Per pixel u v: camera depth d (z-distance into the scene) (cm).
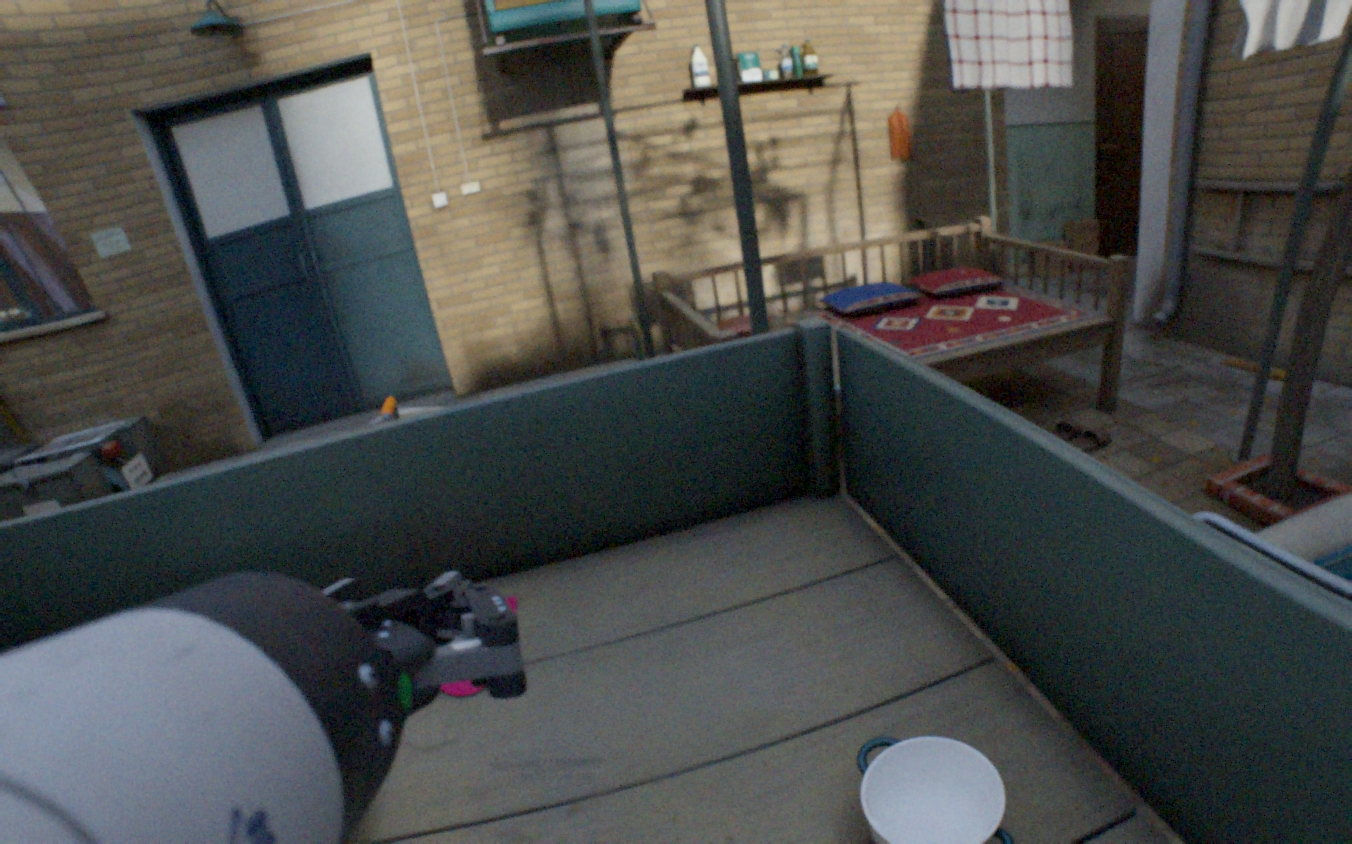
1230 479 200.2
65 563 87.5
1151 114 318.1
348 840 63.1
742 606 93.9
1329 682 35.1
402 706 16.1
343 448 93.3
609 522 109.2
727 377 104.5
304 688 11.8
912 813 57.5
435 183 377.7
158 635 10.1
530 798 67.2
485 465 100.1
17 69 295.1
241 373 400.6
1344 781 35.7
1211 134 288.1
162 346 365.9
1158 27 297.8
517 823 64.2
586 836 62.0
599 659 87.2
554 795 67.3
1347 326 251.8
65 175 316.4
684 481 109.7
